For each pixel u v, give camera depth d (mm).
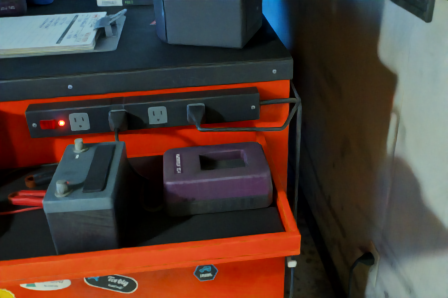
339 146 1617
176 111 844
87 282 1049
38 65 860
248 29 895
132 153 912
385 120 1228
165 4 882
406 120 1112
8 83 815
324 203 1861
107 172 678
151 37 977
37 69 843
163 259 655
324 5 1646
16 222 744
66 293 1059
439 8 932
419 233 1096
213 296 1113
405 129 1121
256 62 849
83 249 665
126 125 823
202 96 842
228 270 1080
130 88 844
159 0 881
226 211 744
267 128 820
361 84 1370
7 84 816
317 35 1759
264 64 851
